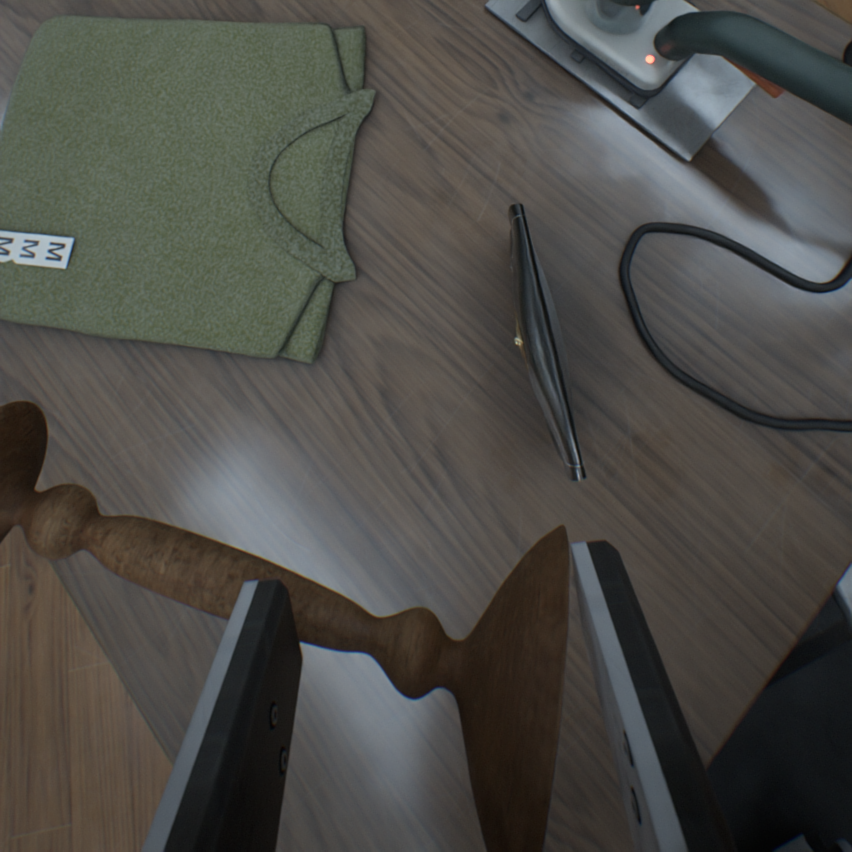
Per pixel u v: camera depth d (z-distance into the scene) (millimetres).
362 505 421
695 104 476
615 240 457
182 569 143
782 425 400
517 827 107
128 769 1042
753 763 819
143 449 451
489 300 454
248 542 422
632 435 414
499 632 127
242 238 485
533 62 512
